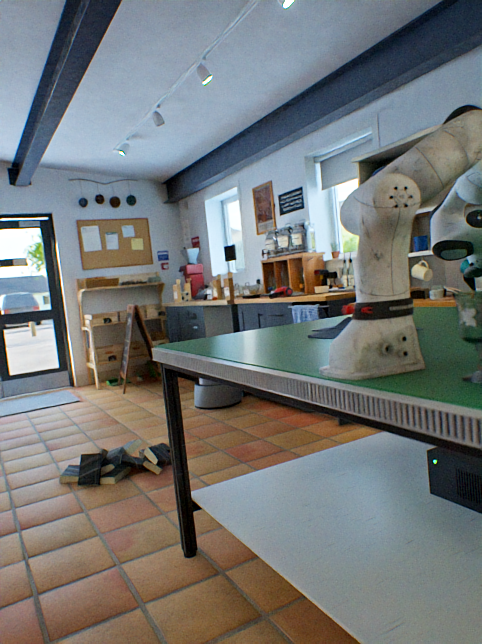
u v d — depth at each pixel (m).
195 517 2.314
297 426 3.547
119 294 6.333
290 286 4.275
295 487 1.956
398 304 1.014
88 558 2.051
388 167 1.070
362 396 0.876
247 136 4.717
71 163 5.719
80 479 2.812
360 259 1.033
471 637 1.092
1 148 5.179
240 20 2.881
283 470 2.141
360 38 3.121
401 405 0.798
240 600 1.677
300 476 2.058
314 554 1.475
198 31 3.028
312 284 4.111
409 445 2.281
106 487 2.791
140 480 2.841
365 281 1.033
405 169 1.045
